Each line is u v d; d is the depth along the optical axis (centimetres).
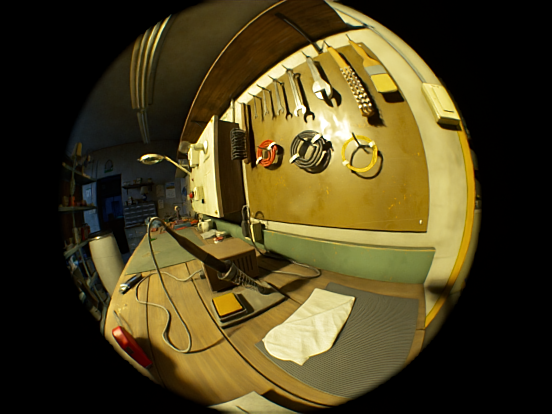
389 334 6.3
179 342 9.6
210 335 13.4
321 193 31.6
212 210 56.4
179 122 204.5
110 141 115.2
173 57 51.1
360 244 25.6
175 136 255.8
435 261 9.7
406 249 16.2
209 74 34.9
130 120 112.7
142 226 190.0
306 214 35.8
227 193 54.8
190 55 61.4
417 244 14.9
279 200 42.7
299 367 7.2
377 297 15.9
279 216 43.6
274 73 36.0
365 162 22.3
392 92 12.0
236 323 17.0
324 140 25.9
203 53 66.6
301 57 25.8
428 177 11.6
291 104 32.9
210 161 52.0
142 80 38.2
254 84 45.4
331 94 21.0
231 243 36.7
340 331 12.1
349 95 20.3
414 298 9.3
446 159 6.8
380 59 9.1
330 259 30.9
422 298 7.5
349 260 26.9
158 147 240.3
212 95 50.9
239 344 12.4
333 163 28.0
